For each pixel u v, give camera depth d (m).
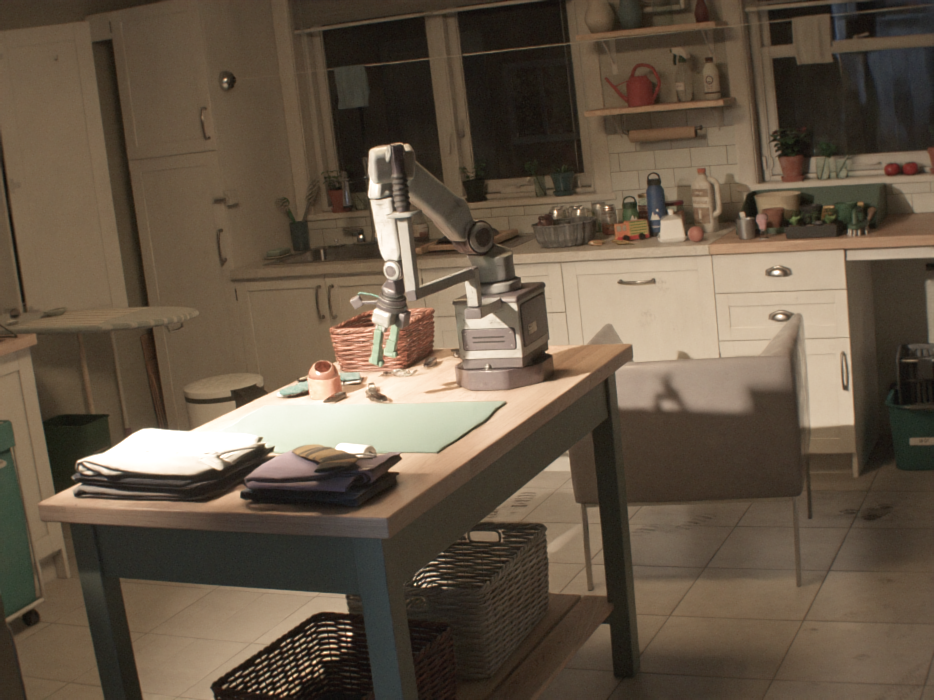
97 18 6.249
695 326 5.426
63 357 6.140
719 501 4.348
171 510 2.706
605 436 3.717
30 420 5.050
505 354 3.366
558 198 6.160
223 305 6.309
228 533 2.723
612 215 5.871
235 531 2.652
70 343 6.184
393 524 2.525
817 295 5.191
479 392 3.382
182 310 5.172
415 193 3.255
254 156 6.402
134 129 6.294
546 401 3.215
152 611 4.783
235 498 2.732
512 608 3.541
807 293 5.206
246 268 6.223
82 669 4.327
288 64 6.565
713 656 3.907
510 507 5.485
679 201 5.773
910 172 5.513
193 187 6.238
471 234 3.343
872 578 4.298
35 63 5.613
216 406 5.307
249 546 2.708
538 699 3.782
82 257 5.815
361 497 2.588
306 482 2.626
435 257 5.825
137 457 2.890
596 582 4.589
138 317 5.135
